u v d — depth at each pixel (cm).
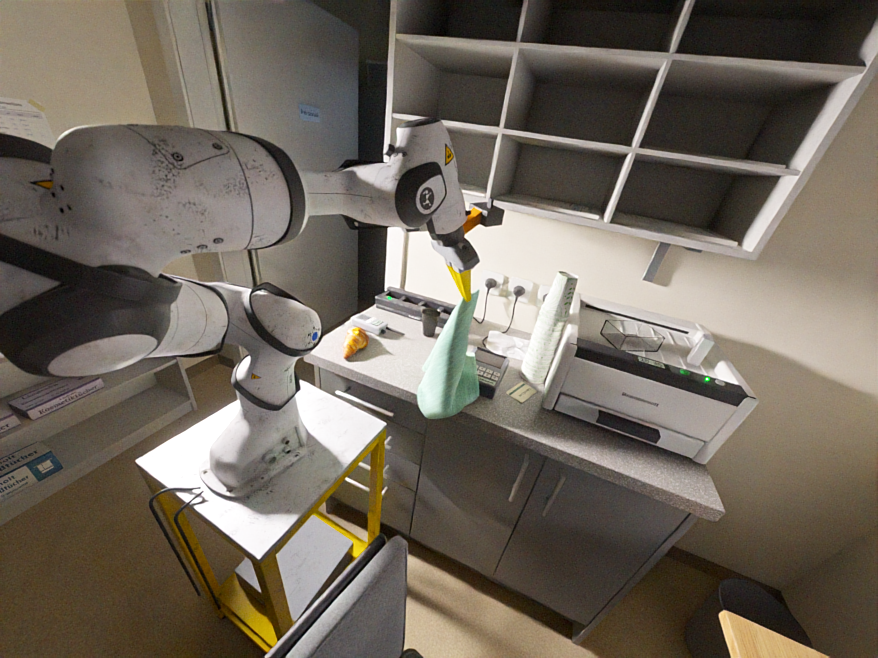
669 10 74.4
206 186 26.5
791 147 64.1
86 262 24.5
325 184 47.7
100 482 138.9
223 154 27.5
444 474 100.4
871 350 89.5
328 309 264.7
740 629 62.4
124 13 128.2
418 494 110.1
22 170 25.4
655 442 75.5
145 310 27.1
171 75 132.5
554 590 105.3
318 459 74.1
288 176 31.7
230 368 213.2
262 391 62.7
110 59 128.4
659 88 61.1
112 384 141.1
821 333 91.9
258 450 65.6
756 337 98.1
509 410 83.8
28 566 111.4
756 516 123.0
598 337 86.8
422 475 104.7
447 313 121.8
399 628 61.8
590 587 98.1
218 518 60.3
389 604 53.2
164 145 24.9
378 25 258.8
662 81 60.5
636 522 80.9
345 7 224.4
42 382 136.5
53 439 143.5
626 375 73.7
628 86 80.1
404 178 45.9
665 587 135.3
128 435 150.6
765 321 95.6
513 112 77.4
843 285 85.9
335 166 223.3
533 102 92.6
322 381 102.8
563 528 91.4
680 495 68.6
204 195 26.5
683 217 91.4
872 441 98.7
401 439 100.8
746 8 68.7
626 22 79.1
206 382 199.0
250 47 149.6
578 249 105.8
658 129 85.3
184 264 177.1
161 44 128.1
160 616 105.4
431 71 91.7
